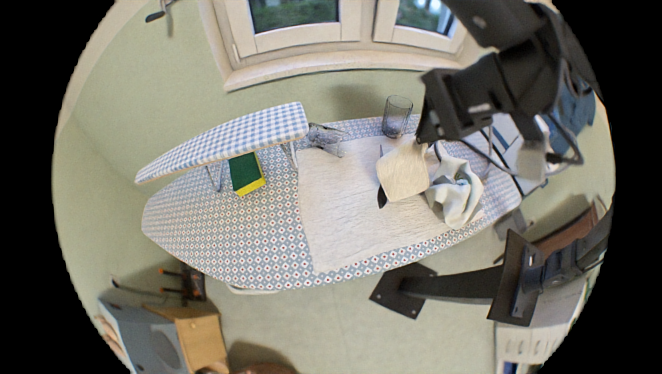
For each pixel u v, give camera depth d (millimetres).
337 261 275
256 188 353
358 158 395
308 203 337
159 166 261
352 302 917
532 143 72
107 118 238
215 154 266
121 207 486
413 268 1004
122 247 414
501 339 416
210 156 265
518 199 312
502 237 974
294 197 345
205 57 329
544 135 70
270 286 250
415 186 303
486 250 1000
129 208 560
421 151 244
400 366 605
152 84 298
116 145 362
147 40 167
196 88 399
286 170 382
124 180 541
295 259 278
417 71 518
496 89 83
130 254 465
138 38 134
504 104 85
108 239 311
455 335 668
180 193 353
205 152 271
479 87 98
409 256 273
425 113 198
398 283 957
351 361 670
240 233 302
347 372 616
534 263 181
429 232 294
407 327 783
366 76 523
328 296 944
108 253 276
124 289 269
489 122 142
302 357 688
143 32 133
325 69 454
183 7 160
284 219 320
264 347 711
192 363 283
